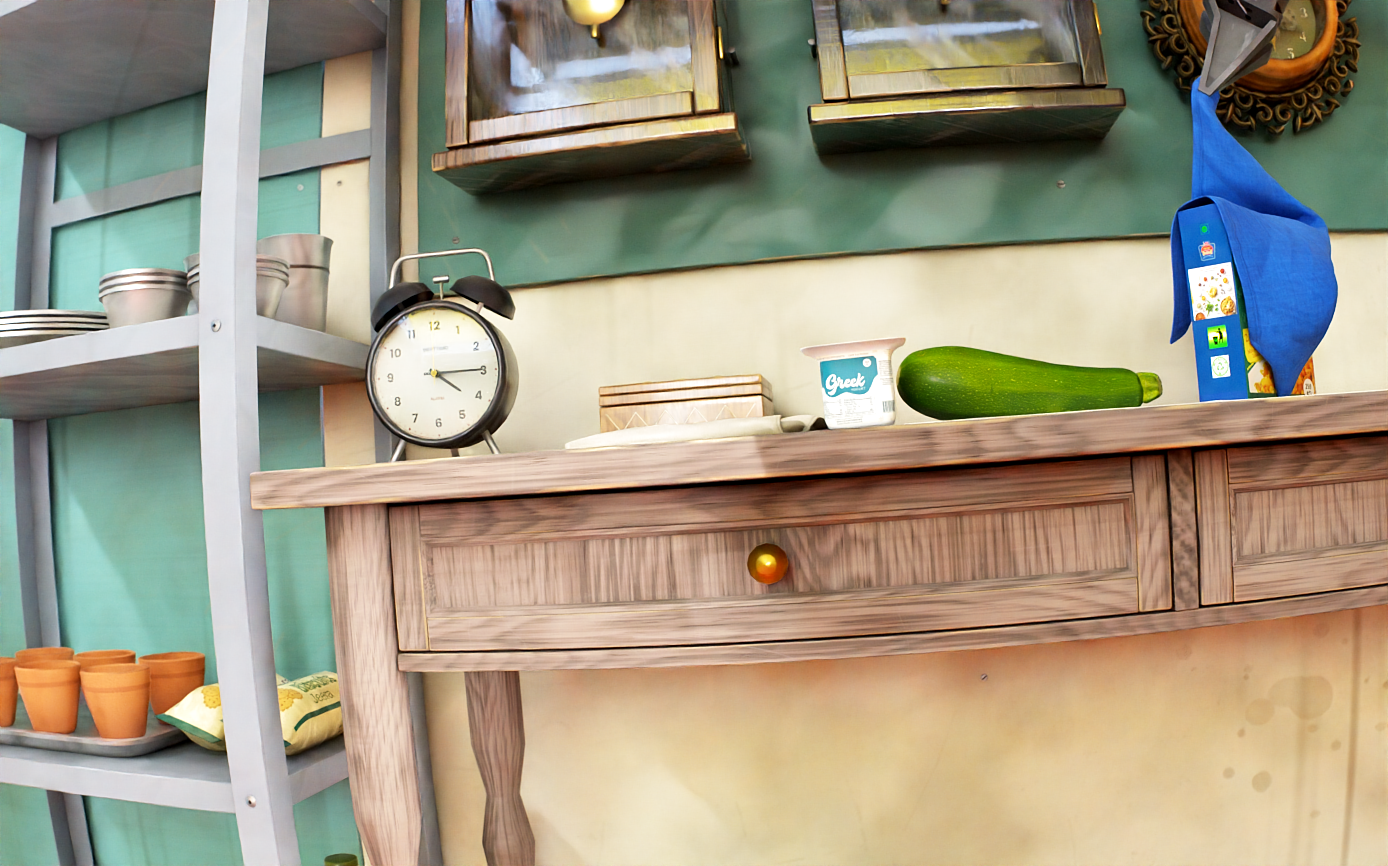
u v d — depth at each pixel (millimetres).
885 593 654
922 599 650
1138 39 928
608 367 1007
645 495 677
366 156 1040
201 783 730
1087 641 933
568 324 1014
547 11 998
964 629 651
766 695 976
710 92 880
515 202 1013
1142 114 926
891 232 959
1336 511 615
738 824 975
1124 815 921
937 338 963
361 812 687
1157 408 589
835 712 966
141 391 951
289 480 666
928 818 949
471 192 997
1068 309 946
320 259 935
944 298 963
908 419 965
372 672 688
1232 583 621
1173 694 919
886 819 955
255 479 671
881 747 958
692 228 986
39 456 1097
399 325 793
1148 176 924
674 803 985
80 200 1099
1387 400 565
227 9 746
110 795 744
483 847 920
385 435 1026
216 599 727
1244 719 906
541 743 1006
